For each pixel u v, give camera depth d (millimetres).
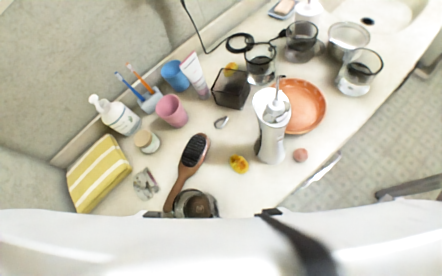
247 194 423
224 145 492
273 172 421
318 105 428
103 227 66
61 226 64
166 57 606
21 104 452
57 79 469
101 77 540
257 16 637
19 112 462
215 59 624
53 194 557
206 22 599
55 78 464
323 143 401
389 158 878
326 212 66
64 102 525
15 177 468
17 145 520
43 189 534
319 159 392
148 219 76
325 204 937
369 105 387
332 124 408
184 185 489
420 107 885
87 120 616
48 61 425
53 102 505
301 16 460
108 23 446
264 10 637
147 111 611
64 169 687
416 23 399
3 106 425
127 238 56
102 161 563
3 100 416
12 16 318
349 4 656
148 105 594
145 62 588
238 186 438
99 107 453
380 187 848
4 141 486
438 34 722
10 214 70
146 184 512
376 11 603
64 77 477
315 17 445
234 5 595
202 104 570
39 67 421
